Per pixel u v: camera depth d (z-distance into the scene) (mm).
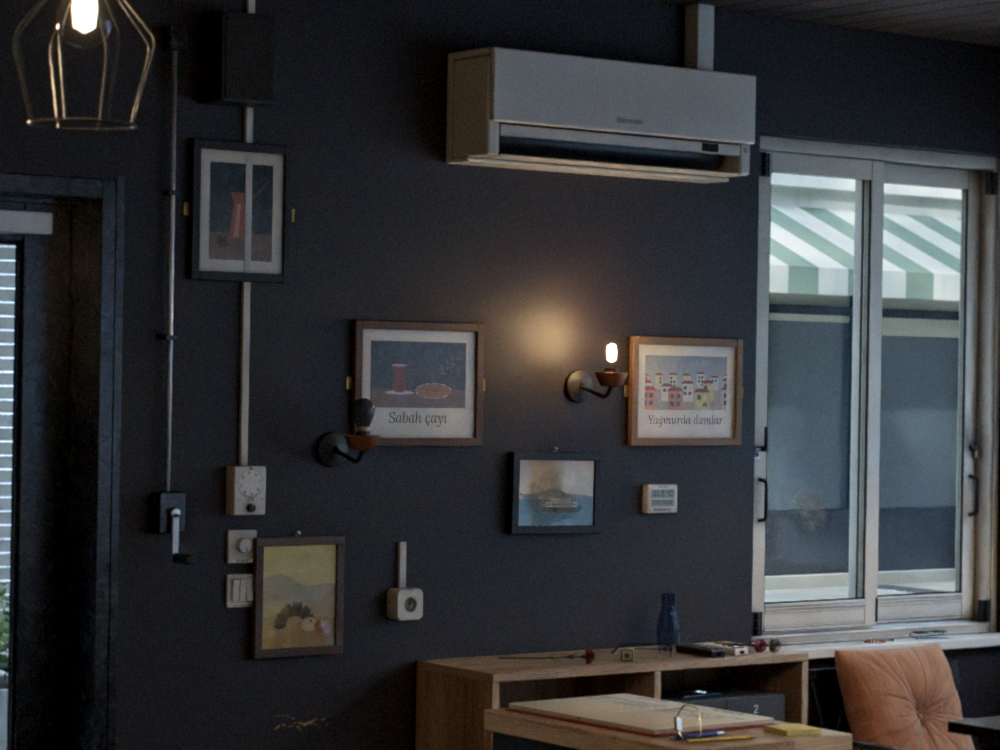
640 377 7075
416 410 6635
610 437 7029
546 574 6903
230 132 6313
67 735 6214
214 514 6297
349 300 6523
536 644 6886
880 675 7402
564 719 4765
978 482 7983
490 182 6781
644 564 7104
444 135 6692
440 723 6554
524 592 6860
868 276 7698
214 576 6299
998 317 8007
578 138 6714
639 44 7075
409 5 6623
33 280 6175
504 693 6815
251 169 6335
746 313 7317
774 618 7482
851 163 7646
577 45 6948
